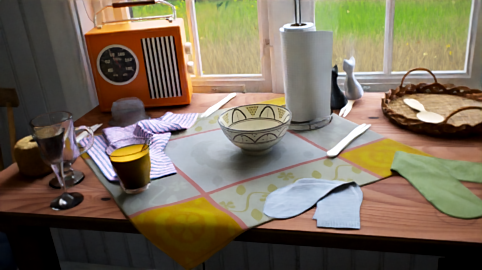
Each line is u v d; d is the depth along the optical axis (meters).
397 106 1.162
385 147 0.947
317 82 1.066
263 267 1.527
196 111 1.251
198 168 0.929
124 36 1.209
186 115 1.213
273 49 1.311
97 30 1.233
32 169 0.940
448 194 0.762
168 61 1.250
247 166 0.919
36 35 1.360
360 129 1.035
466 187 0.781
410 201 0.756
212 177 0.888
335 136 1.020
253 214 0.755
